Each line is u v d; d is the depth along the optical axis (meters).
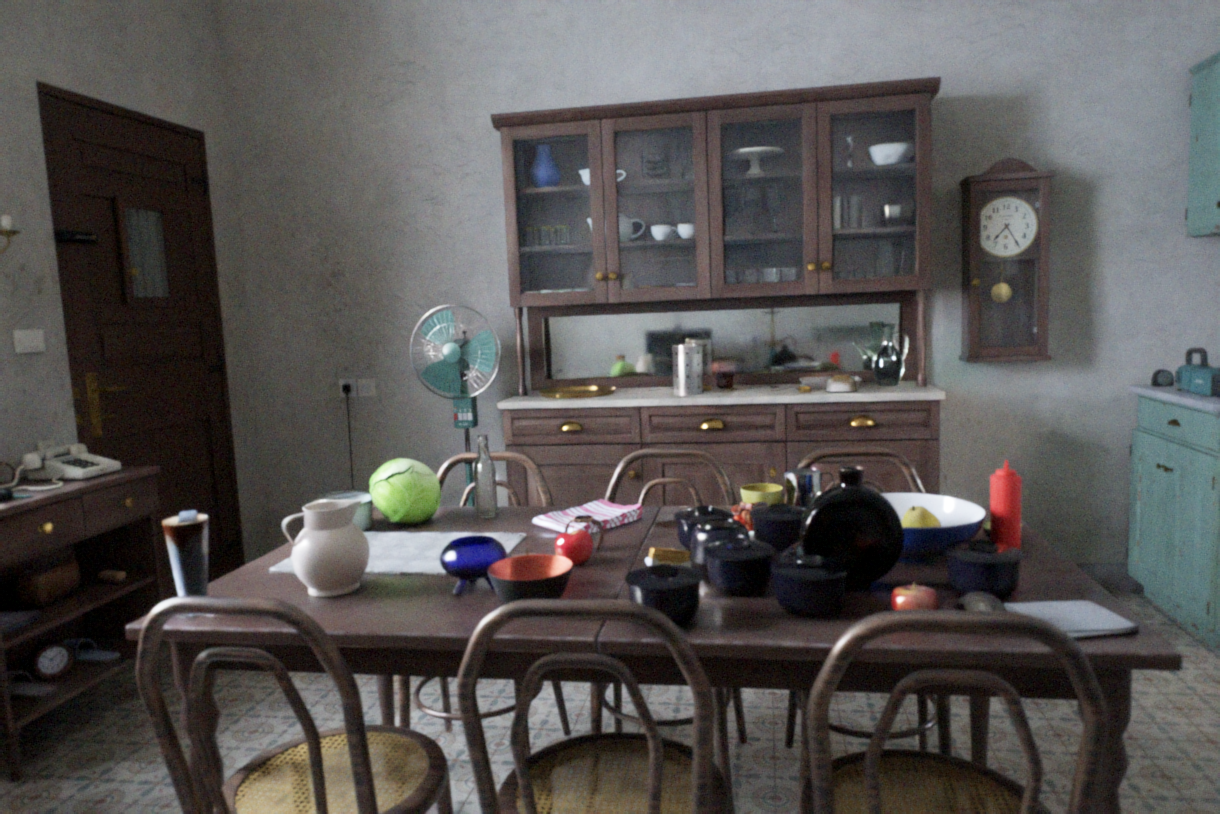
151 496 2.949
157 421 3.530
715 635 1.347
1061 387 3.566
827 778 1.174
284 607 1.231
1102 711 1.069
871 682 1.354
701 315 3.735
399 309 4.020
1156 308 3.468
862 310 3.617
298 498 4.230
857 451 2.282
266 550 4.272
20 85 2.902
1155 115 3.384
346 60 3.916
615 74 3.719
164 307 3.586
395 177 3.945
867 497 1.495
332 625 1.462
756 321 3.698
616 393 3.611
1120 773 1.286
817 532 1.508
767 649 1.311
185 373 3.707
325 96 3.954
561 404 3.414
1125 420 3.540
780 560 1.463
